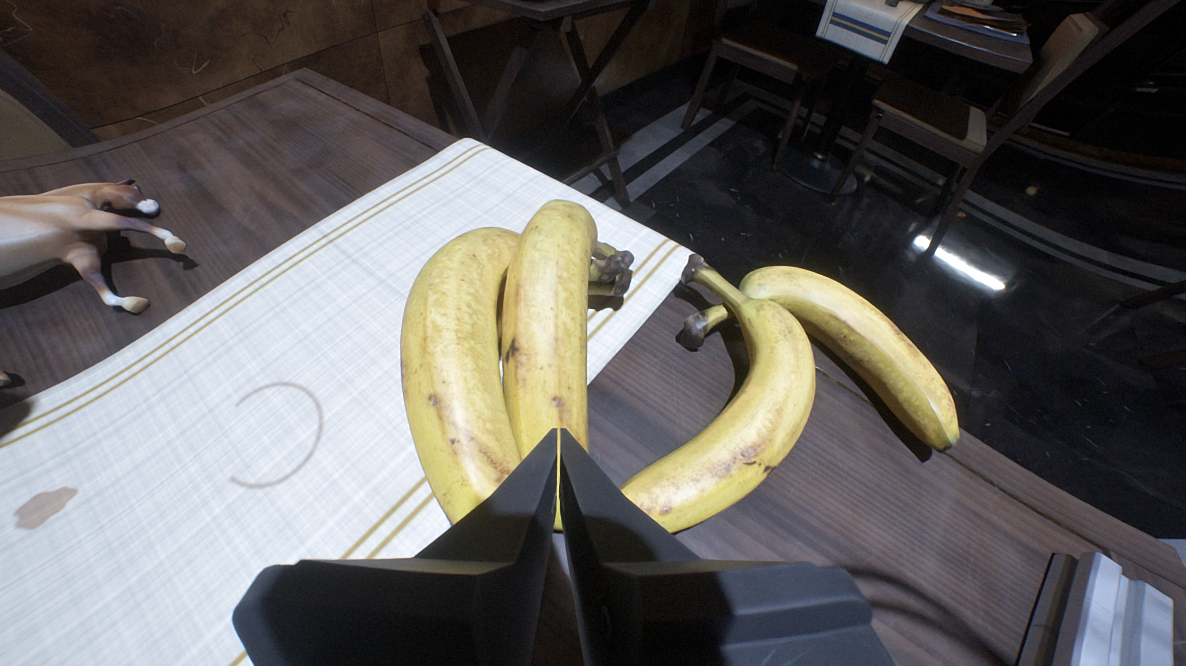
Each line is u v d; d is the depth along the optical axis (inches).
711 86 94.33
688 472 7.43
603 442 9.01
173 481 7.51
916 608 7.08
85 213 9.89
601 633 2.63
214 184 13.64
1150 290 62.90
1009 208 76.79
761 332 9.25
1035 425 44.25
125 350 9.20
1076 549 7.89
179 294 10.50
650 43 80.12
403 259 11.77
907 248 63.40
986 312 56.01
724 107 87.59
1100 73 91.90
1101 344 53.83
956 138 51.07
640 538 2.88
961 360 49.84
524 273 7.23
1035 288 60.88
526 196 13.68
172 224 12.25
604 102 78.43
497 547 2.74
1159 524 37.92
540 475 3.73
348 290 10.97
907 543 7.87
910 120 53.71
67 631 5.99
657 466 7.59
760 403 8.11
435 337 6.39
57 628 6.01
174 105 29.39
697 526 8.05
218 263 11.31
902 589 7.30
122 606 6.18
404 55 43.88
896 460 9.06
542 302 7.05
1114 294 61.63
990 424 44.02
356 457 8.33
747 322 9.62
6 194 12.62
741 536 7.95
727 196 66.63
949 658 6.57
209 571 6.63
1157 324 57.44
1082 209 79.97
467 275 7.21
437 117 52.39
